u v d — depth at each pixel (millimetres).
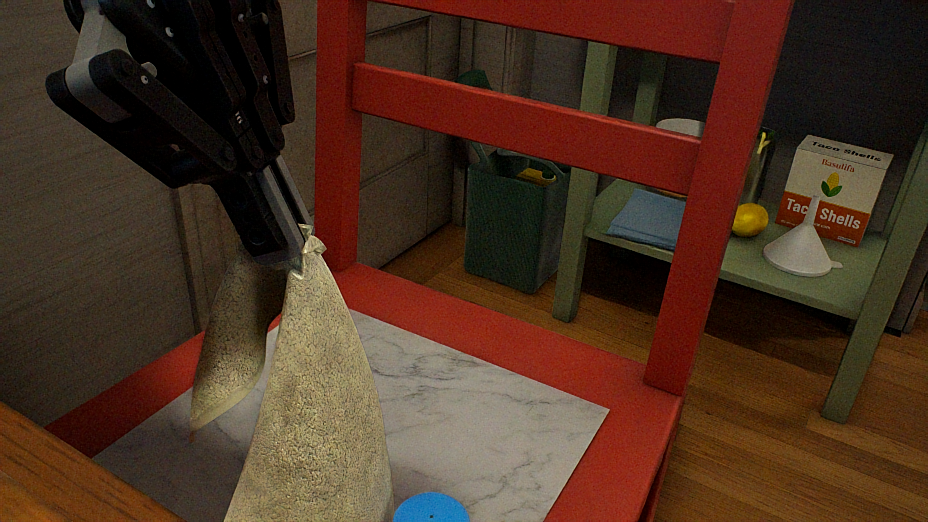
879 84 1382
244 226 288
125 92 222
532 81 1752
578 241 1415
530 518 507
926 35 1313
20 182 771
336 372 322
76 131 807
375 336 675
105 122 233
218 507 502
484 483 532
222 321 306
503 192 1521
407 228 1687
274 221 292
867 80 1390
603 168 601
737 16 508
